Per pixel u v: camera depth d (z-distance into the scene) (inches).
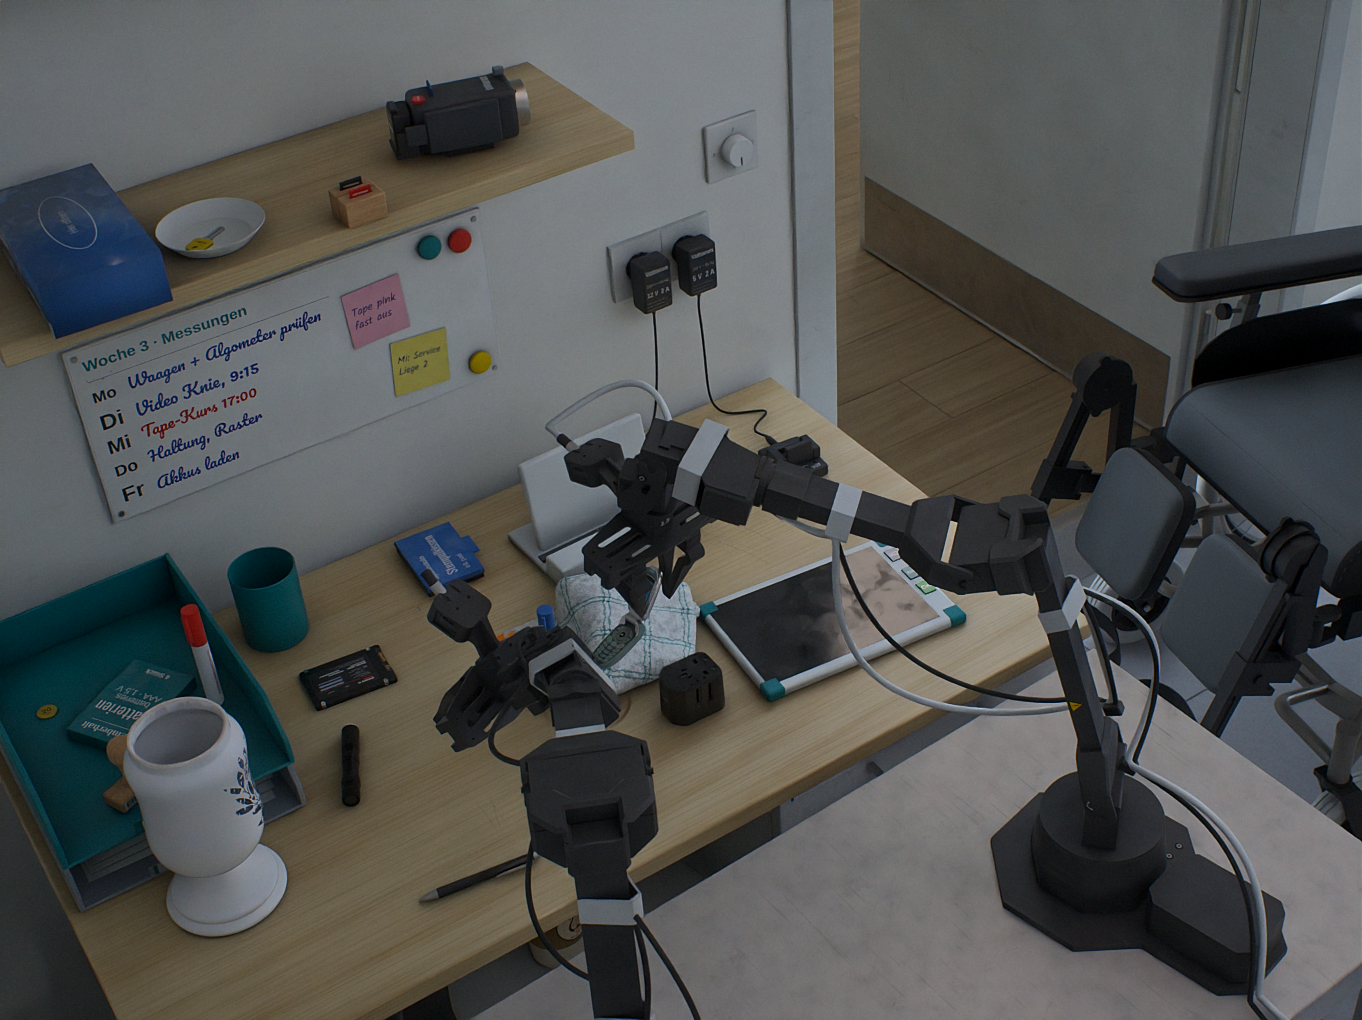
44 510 81.82
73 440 80.92
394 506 92.96
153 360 80.74
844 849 74.93
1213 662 101.81
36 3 70.71
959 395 150.92
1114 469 109.66
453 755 79.90
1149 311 139.64
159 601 85.06
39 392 78.86
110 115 74.58
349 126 79.81
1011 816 75.83
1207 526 118.99
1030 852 73.77
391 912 73.09
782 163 96.23
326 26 77.98
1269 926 67.96
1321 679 110.98
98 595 83.02
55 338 66.98
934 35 149.26
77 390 79.38
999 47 142.88
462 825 76.60
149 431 82.39
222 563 88.71
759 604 85.90
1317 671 111.56
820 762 78.31
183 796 67.89
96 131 74.58
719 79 91.17
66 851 73.01
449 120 75.20
